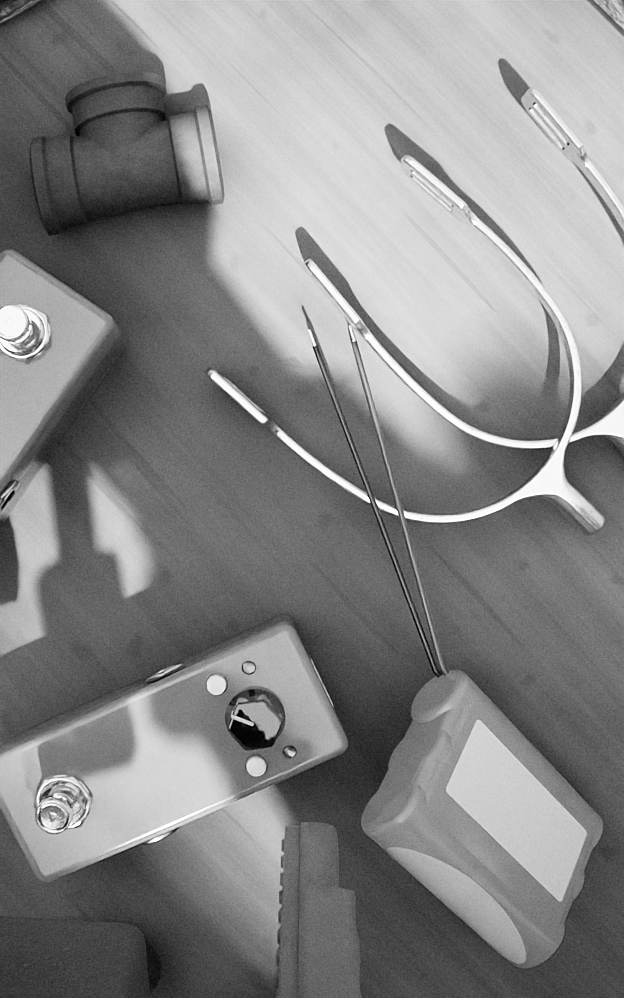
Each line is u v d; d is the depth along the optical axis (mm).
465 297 378
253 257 375
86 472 371
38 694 368
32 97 373
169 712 334
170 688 334
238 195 375
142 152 349
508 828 334
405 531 357
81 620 369
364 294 376
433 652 374
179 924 368
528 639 376
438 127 379
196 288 374
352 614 373
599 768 376
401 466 375
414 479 375
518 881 330
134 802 333
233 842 369
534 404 378
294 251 376
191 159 349
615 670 377
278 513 373
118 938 164
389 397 376
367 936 371
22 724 367
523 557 376
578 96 382
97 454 371
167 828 333
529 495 359
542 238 380
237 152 376
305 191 376
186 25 376
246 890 369
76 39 374
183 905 368
